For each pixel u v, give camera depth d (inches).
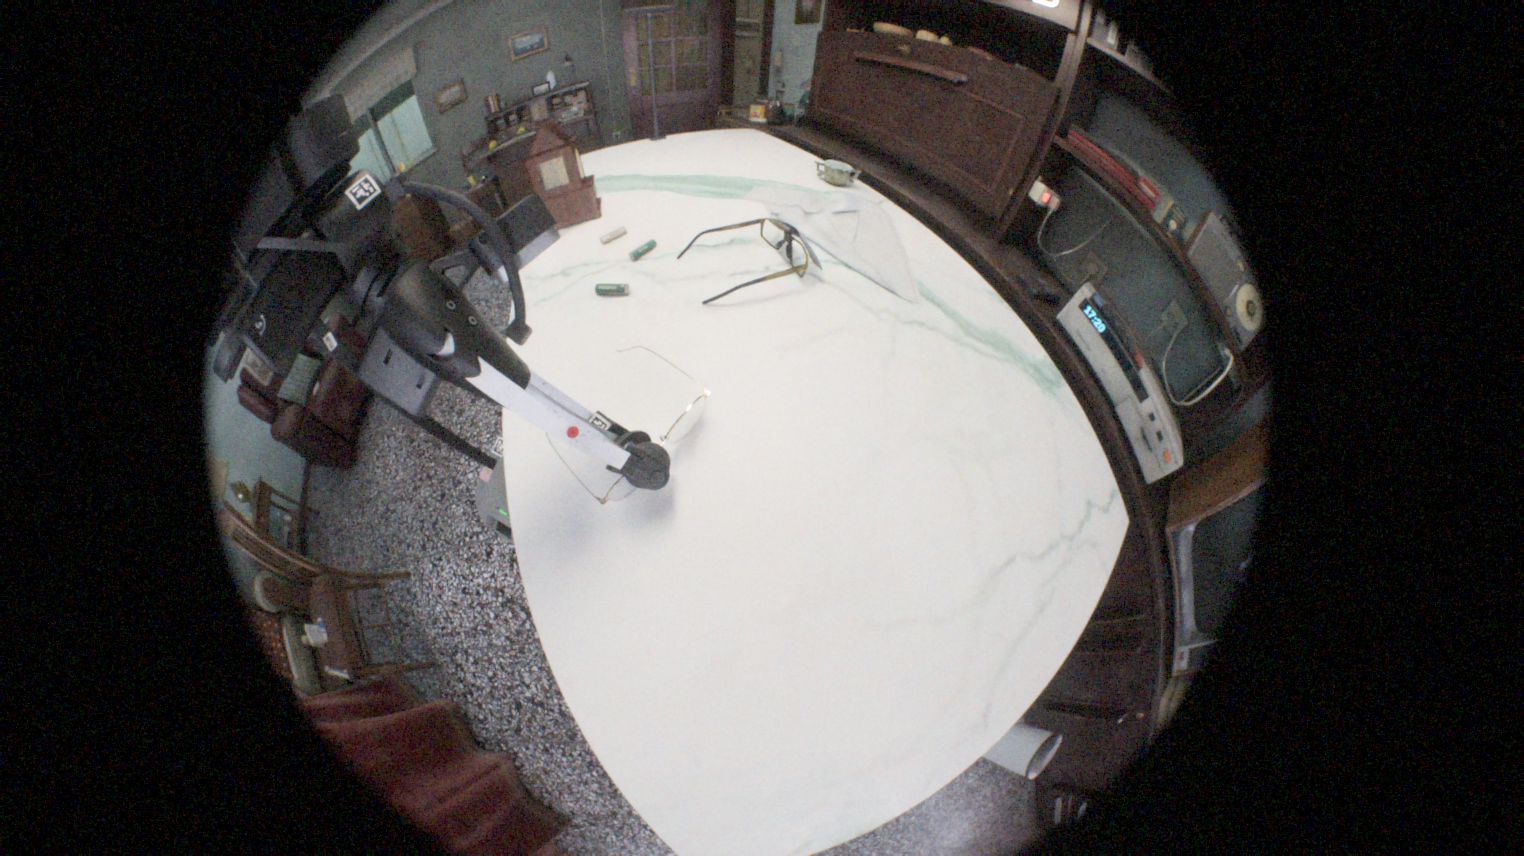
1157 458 7.13
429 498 32.55
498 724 16.84
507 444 10.65
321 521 21.56
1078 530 8.76
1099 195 10.77
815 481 10.55
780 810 3.91
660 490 10.21
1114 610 8.26
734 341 13.51
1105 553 7.65
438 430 21.31
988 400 12.57
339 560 19.82
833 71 25.17
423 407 4.01
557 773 14.47
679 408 11.79
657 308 14.45
